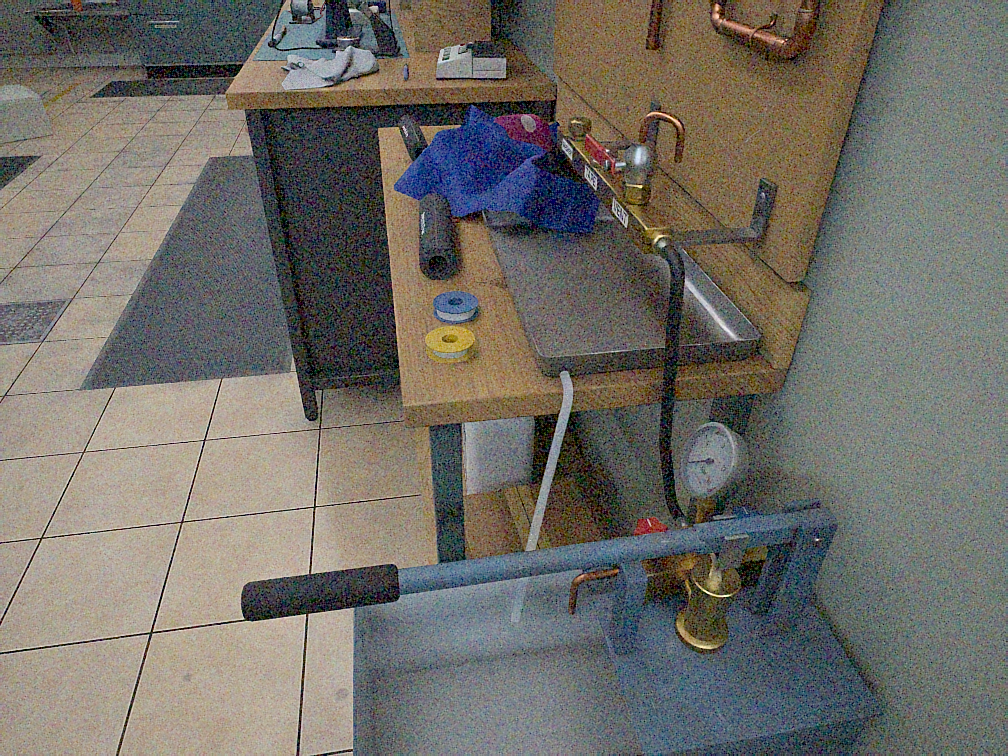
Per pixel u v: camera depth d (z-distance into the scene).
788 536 0.573
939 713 0.552
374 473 1.746
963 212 0.485
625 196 0.691
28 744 1.182
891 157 0.549
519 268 0.888
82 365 2.125
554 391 0.676
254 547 1.544
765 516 0.574
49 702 1.243
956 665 0.530
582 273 0.879
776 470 0.764
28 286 2.543
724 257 0.792
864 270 0.592
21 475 1.724
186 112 4.575
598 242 0.959
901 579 0.582
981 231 0.472
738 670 0.614
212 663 1.311
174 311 2.398
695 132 0.809
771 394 0.760
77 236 2.916
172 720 1.219
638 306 0.810
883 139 0.556
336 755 1.173
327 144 1.537
